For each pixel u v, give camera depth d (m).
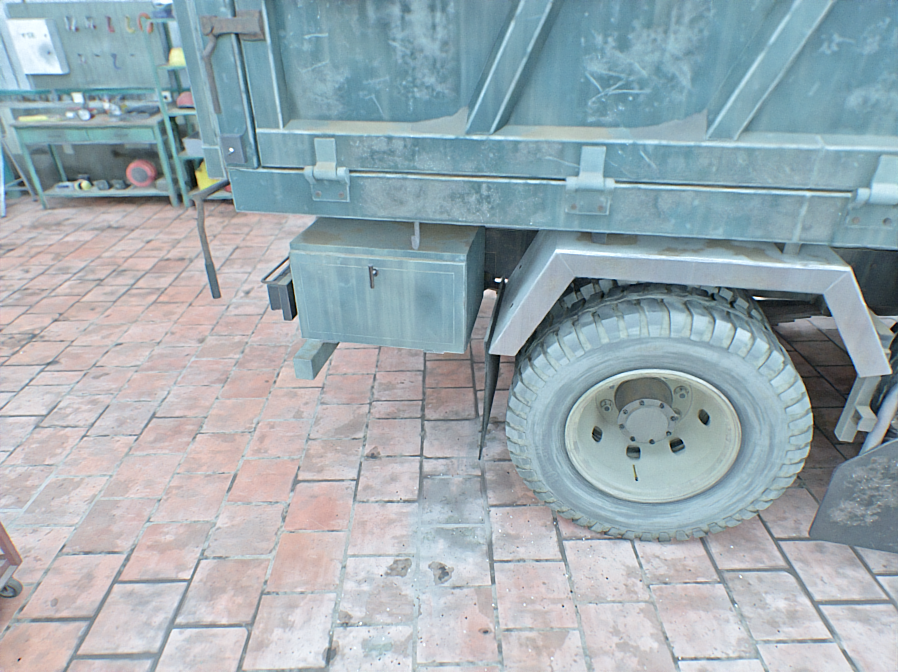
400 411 2.961
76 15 5.510
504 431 2.816
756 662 1.826
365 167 1.677
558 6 1.429
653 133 1.516
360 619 1.967
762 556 2.172
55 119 5.575
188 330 3.718
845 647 1.864
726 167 1.492
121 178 6.307
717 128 1.458
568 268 1.717
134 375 3.273
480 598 2.031
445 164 1.628
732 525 2.093
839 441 2.729
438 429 2.835
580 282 2.126
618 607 1.996
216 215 5.730
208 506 2.415
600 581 2.086
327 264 1.917
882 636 1.895
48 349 3.530
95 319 3.865
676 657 1.844
